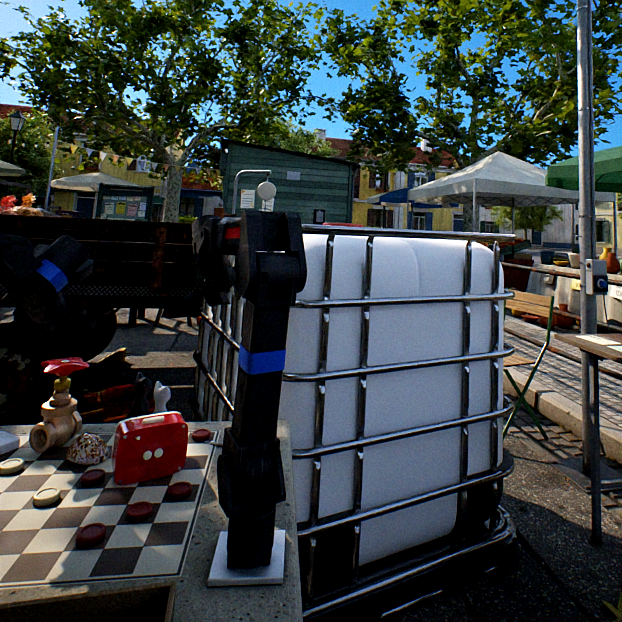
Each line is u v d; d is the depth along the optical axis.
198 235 0.870
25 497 0.722
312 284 1.419
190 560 0.607
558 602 1.508
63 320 0.843
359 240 1.596
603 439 2.598
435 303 1.631
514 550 1.673
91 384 3.230
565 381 3.452
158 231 2.595
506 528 1.722
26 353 2.525
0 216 2.426
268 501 0.615
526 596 1.527
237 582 0.568
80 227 2.509
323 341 1.389
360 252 1.534
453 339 1.656
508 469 1.695
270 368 0.631
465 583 1.562
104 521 0.675
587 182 2.503
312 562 1.310
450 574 1.607
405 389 1.539
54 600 0.481
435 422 1.586
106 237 2.534
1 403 2.497
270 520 0.606
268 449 0.628
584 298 2.436
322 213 8.976
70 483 0.766
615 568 1.677
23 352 2.548
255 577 0.572
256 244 0.636
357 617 1.411
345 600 1.333
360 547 1.412
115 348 4.131
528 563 1.681
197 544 0.638
